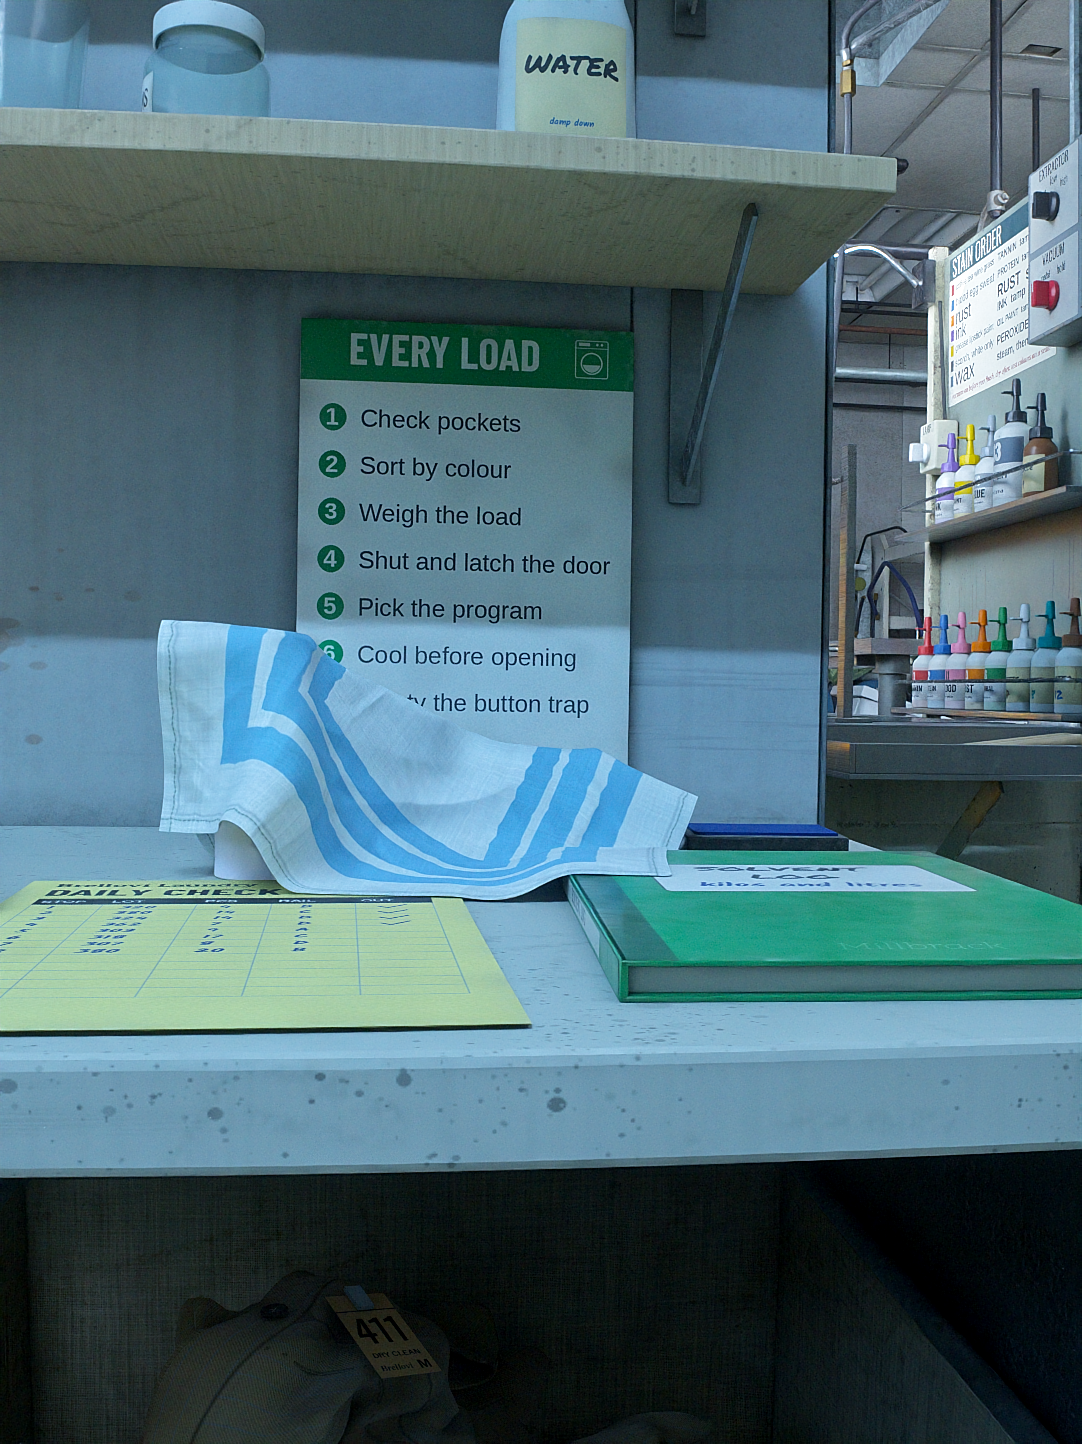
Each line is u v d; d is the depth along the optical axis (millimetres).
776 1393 929
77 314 922
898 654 2082
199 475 936
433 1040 379
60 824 932
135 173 752
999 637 1770
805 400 985
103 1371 877
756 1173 925
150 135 717
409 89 943
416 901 617
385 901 615
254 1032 384
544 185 768
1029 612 1703
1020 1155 620
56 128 711
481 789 765
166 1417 574
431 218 825
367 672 942
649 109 964
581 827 768
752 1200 925
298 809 641
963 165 4466
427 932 541
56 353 921
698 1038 386
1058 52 3657
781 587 987
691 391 967
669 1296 921
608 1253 915
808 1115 378
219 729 681
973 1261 666
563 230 844
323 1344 617
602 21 831
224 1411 569
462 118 949
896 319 6372
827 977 437
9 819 928
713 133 970
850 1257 787
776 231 838
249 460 939
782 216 811
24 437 921
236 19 794
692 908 533
